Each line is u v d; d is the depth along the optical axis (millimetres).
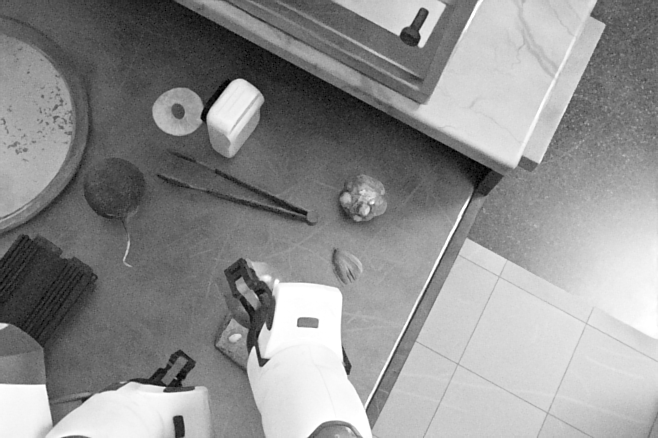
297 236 1251
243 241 1242
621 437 2120
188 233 1238
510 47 1160
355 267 1231
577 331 2180
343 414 691
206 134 1280
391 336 1225
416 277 1251
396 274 1250
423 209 1279
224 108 1159
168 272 1221
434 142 1308
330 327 803
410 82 1089
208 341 1201
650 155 2325
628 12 2434
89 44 1301
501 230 2232
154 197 1248
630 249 2250
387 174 1288
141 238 1231
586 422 2122
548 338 2169
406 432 2078
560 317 2185
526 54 1159
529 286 2200
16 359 732
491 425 2100
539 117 1140
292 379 734
